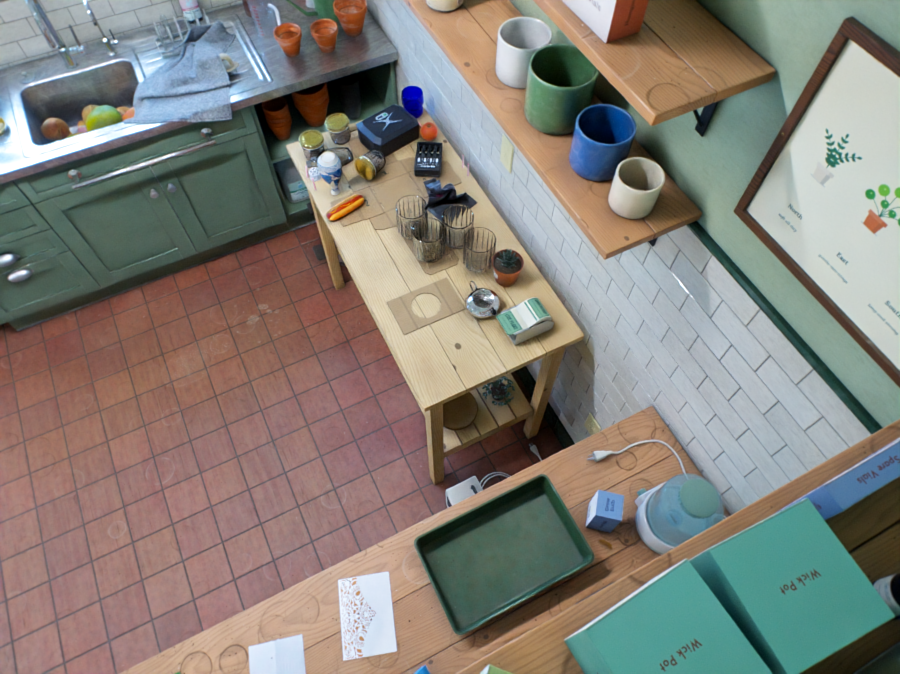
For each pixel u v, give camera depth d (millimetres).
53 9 2468
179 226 2849
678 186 1357
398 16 2462
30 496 2592
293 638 1523
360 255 2121
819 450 1281
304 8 2762
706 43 1049
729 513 1683
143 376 2868
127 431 2736
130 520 2547
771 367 1311
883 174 924
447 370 1909
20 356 2913
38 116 2570
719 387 1506
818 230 1067
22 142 2335
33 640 2327
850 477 759
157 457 2679
